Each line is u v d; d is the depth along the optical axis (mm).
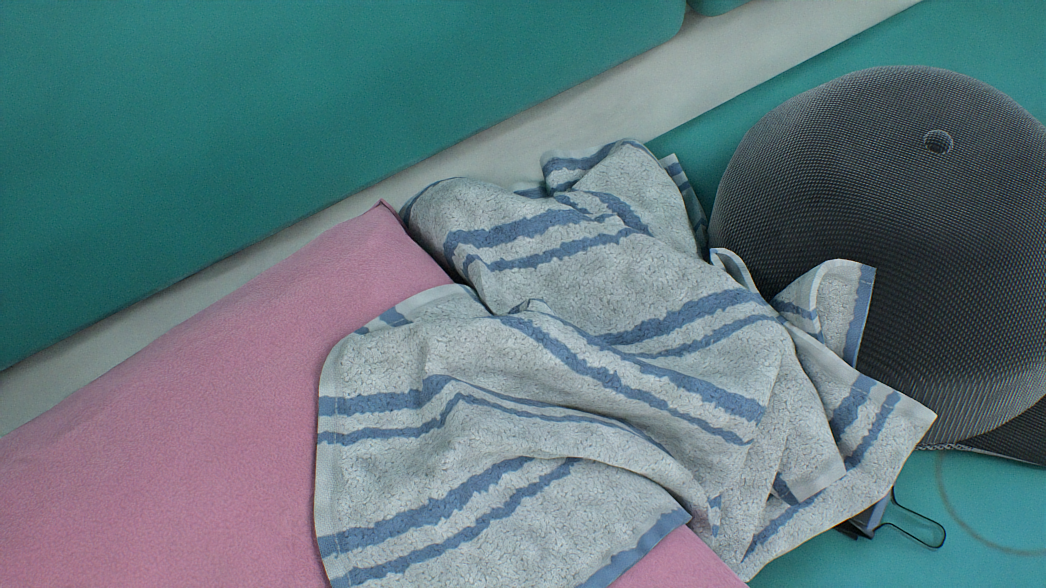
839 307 629
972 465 672
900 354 630
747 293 606
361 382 563
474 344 553
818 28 906
